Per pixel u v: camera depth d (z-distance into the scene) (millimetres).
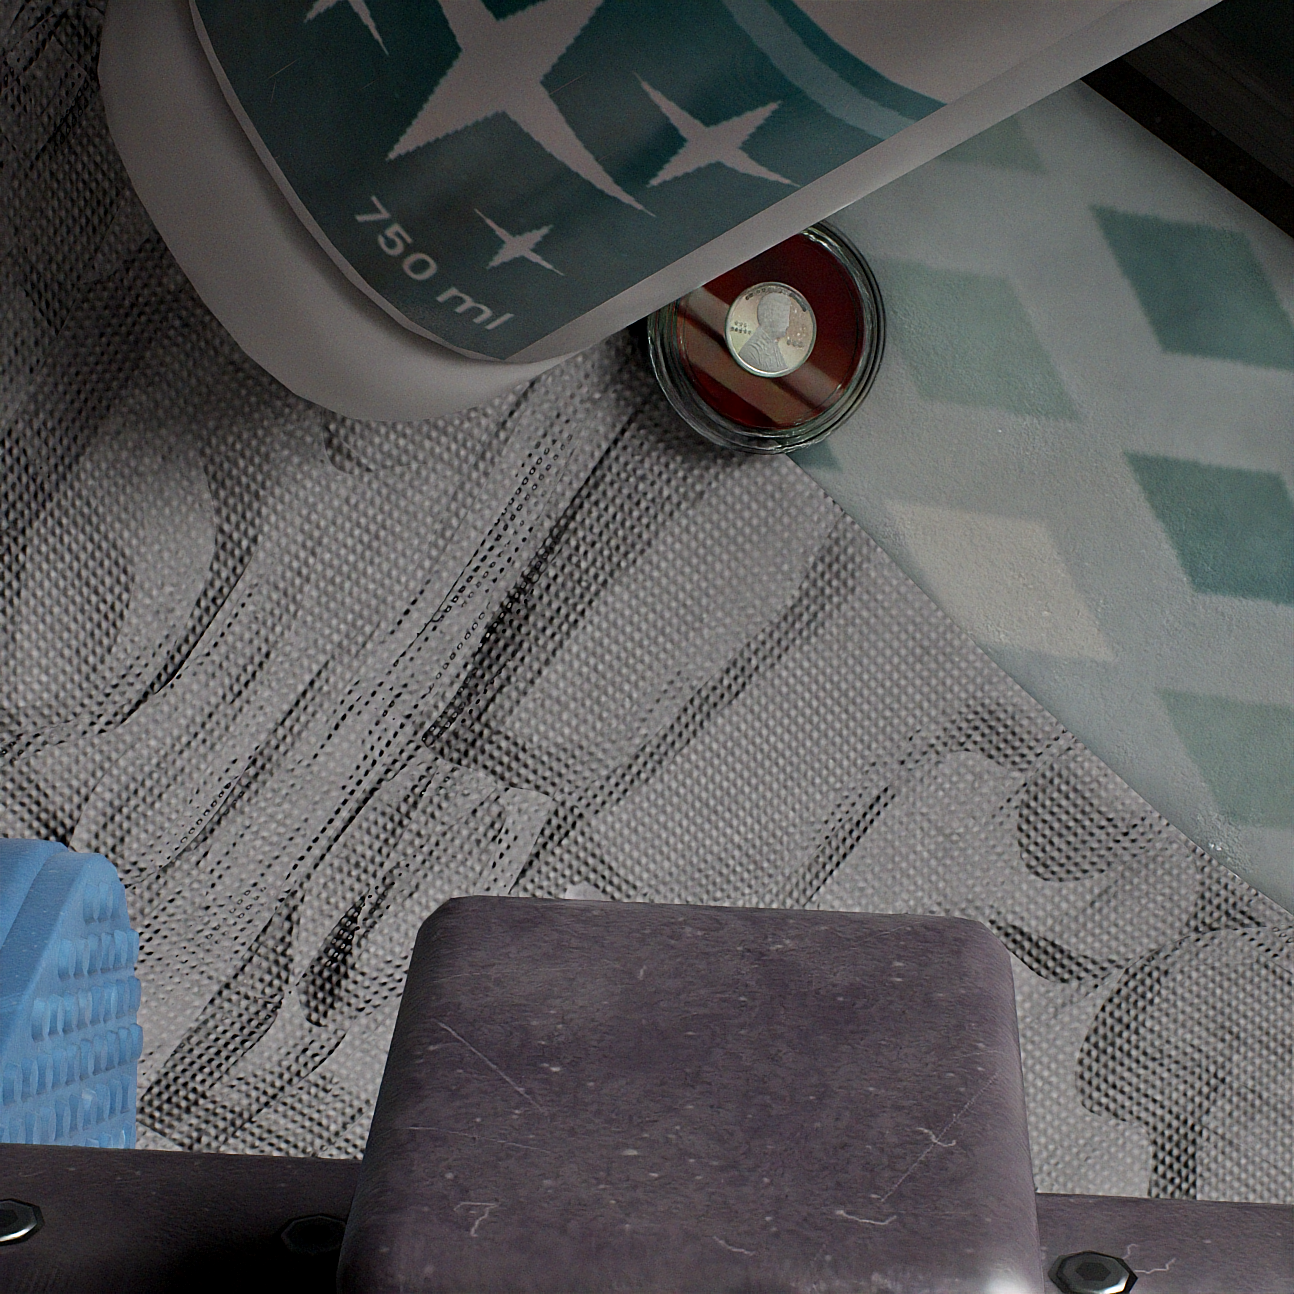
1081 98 430
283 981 435
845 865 443
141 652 422
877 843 443
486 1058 161
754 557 431
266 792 429
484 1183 151
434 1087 158
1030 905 448
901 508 434
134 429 416
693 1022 164
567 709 432
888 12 292
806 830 441
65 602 419
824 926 174
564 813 436
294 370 372
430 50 327
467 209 337
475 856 435
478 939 171
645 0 306
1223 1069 458
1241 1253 185
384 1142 154
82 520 417
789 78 304
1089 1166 458
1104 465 437
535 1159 152
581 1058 161
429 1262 146
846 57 299
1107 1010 453
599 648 431
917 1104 158
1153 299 433
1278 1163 462
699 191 322
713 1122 156
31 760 423
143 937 431
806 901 443
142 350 413
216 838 429
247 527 421
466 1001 166
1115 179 429
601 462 425
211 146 359
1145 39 301
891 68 299
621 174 323
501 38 320
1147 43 1253
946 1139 155
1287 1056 459
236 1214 187
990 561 438
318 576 423
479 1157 153
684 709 435
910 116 306
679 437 426
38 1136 225
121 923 254
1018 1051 165
